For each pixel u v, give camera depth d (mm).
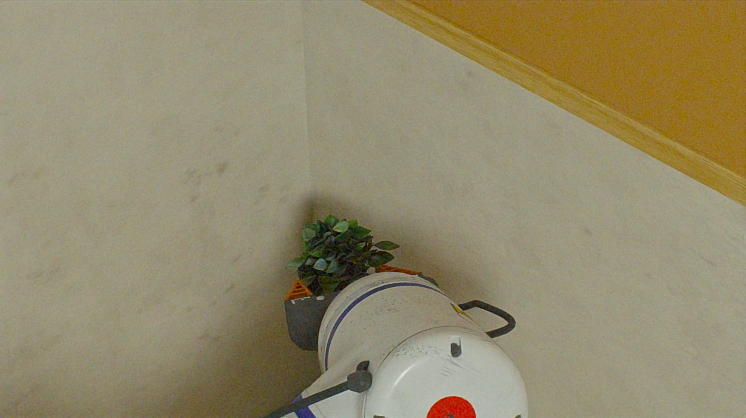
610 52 949
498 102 1068
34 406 1194
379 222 1252
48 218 1114
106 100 1101
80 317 1184
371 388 872
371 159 1220
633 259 1035
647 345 1064
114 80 1098
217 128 1195
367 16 1139
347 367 910
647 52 925
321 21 1187
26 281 1127
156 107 1139
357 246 1164
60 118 1079
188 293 1260
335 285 1168
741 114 890
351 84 1194
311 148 1280
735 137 902
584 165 1030
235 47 1168
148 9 1090
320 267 1163
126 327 1226
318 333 1075
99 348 1216
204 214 1230
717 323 1000
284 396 1422
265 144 1243
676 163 943
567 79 989
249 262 1297
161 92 1136
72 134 1093
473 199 1141
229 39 1160
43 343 1169
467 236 1168
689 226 979
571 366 1141
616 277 1056
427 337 874
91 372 1222
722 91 893
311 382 1442
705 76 898
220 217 1245
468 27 1041
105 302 1196
